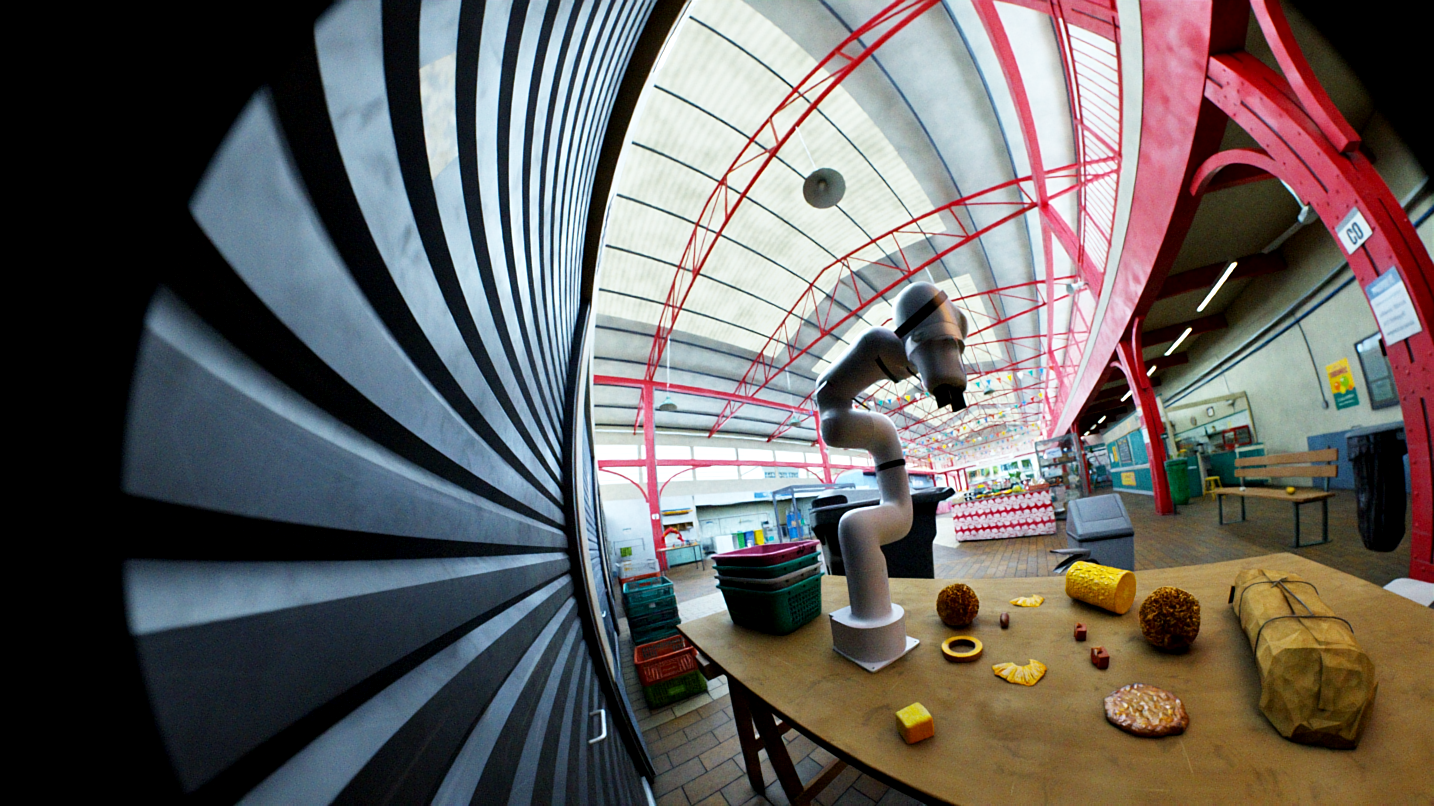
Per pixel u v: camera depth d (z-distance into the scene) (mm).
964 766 177
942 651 393
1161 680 145
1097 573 349
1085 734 149
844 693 348
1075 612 370
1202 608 187
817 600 700
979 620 474
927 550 1472
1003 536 4299
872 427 475
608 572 3790
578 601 697
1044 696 224
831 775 567
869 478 20214
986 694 269
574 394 746
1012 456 22533
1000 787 141
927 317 258
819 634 579
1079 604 389
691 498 10213
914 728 230
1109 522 1055
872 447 513
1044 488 3726
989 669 316
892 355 346
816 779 535
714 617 792
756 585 617
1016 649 339
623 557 8066
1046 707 207
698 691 1380
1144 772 79
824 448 14673
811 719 300
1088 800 90
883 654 409
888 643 411
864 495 1431
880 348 337
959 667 345
